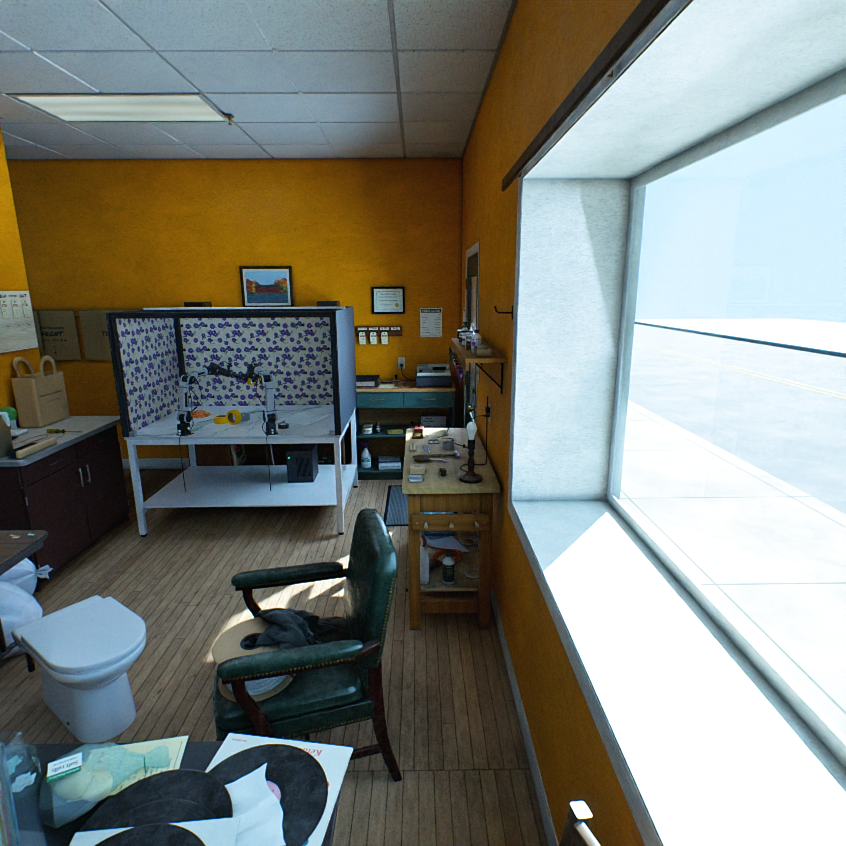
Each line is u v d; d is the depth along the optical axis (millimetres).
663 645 1509
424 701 2473
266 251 5220
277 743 1307
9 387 3872
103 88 3267
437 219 5168
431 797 2006
